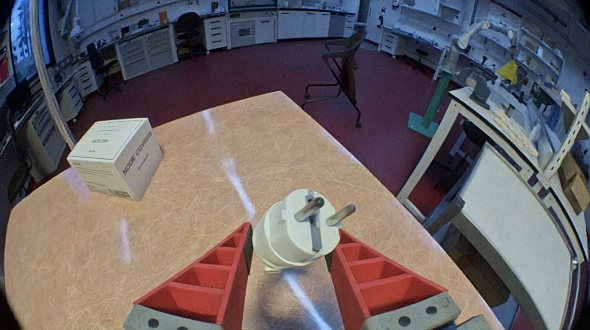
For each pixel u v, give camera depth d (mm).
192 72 2979
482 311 186
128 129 307
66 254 188
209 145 448
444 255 282
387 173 1603
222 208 337
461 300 214
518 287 192
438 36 3641
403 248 298
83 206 279
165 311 57
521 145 509
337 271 89
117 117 2010
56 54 1457
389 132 2028
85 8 1554
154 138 368
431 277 256
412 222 335
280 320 217
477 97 749
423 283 63
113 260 226
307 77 2882
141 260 243
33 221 181
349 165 431
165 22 2853
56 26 1140
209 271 77
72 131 1781
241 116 538
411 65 4330
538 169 422
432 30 3699
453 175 1474
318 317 222
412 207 1202
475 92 750
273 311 226
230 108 565
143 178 333
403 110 2431
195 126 498
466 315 191
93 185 295
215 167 402
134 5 2395
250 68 3066
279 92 649
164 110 2108
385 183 1525
